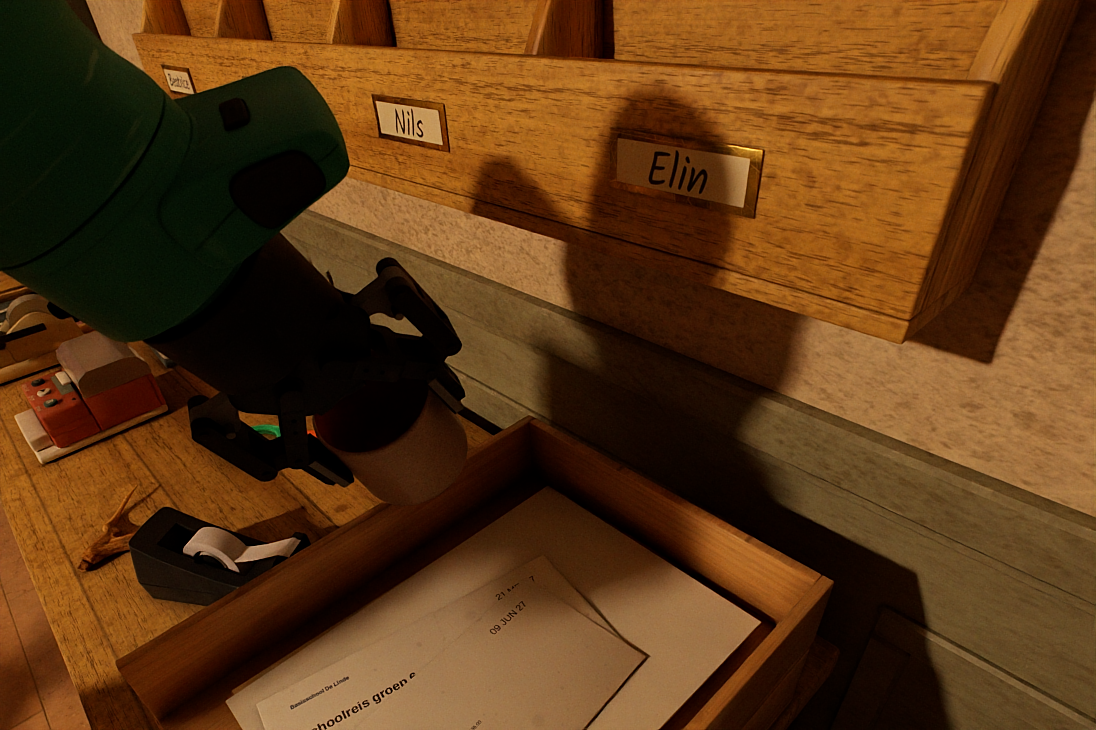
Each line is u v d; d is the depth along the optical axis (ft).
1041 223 1.004
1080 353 1.043
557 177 1.336
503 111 1.362
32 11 0.606
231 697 1.323
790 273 1.054
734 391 1.542
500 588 1.479
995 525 1.220
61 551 2.096
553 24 1.276
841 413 1.412
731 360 1.567
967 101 0.782
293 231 3.021
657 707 1.235
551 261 1.881
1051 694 1.348
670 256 1.217
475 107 1.419
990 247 1.067
